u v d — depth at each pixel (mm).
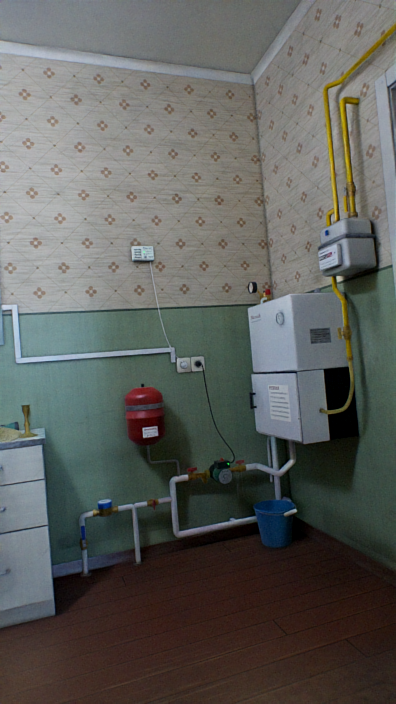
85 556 2358
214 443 2700
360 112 2019
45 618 1970
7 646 1786
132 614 1943
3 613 1928
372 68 1932
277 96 2659
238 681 1482
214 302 2749
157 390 2454
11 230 2408
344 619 1776
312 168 2385
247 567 2294
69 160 2523
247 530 2720
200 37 2511
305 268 2511
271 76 2707
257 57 2716
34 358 2396
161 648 1690
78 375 2475
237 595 2027
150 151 2673
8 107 2437
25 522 1924
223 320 2761
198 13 2338
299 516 2757
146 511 2551
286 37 2520
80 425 2464
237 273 2807
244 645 1667
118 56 2602
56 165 2499
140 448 2560
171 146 2716
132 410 2375
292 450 2486
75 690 1504
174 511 2525
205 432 2686
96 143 2576
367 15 1938
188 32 2465
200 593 2073
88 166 2554
